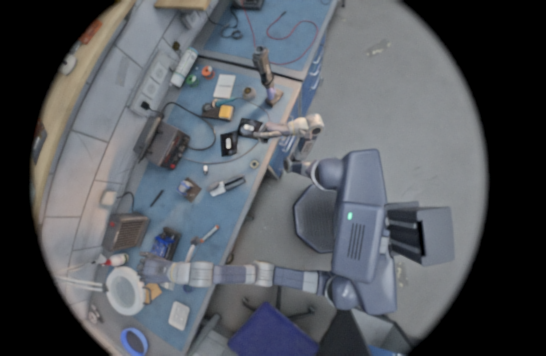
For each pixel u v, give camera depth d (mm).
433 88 1539
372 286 572
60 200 758
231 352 1410
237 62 1035
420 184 1485
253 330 1173
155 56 939
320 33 962
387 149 1571
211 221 953
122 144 977
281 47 993
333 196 1378
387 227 602
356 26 1747
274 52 997
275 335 1143
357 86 1680
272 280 759
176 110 1071
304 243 1615
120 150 979
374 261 406
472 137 1420
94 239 1004
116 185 1034
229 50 1053
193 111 1048
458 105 1474
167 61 983
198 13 1004
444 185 1442
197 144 1019
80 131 749
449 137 1471
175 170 1026
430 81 1551
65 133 690
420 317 1349
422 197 1471
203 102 1042
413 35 1622
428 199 1459
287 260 1625
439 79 1533
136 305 657
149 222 1014
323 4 978
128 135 990
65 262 853
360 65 1696
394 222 539
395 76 1621
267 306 1184
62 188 752
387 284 564
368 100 1647
